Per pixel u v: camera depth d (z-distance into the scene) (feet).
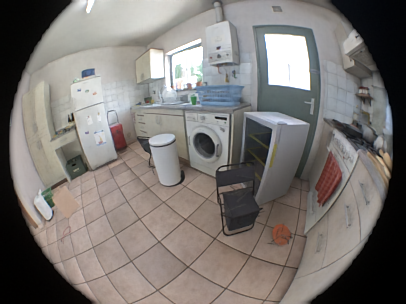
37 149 1.919
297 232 2.107
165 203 3.857
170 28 5.330
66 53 2.305
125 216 3.127
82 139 4.476
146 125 7.428
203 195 4.187
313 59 2.242
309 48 2.113
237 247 2.265
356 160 0.786
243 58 4.063
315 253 0.810
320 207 1.735
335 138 1.809
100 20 1.885
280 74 3.488
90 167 5.613
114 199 3.758
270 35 2.896
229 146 4.155
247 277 1.381
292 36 2.333
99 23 2.065
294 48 2.579
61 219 1.746
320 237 1.035
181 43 5.512
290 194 3.569
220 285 1.299
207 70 5.355
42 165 2.281
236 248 2.242
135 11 2.549
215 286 1.283
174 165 4.453
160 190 4.452
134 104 8.580
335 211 1.013
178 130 5.418
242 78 4.501
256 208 2.308
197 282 1.415
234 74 4.468
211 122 4.131
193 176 5.234
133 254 1.933
